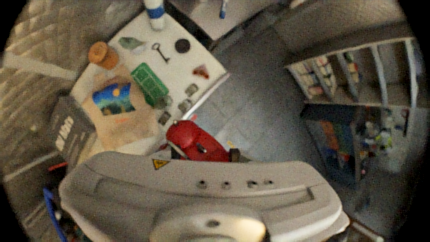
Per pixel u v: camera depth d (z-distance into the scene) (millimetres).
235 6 570
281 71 1598
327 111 1304
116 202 52
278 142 1692
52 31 152
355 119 880
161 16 395
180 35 507
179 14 738
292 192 75
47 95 279
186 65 528
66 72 327
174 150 138
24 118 178
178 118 544
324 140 1505
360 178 1191
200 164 102
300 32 1238
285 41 1548
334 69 1203
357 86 923
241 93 1502
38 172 346
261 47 1503
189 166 98
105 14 306
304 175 90
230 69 1446
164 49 500
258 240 53
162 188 72
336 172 1687
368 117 939
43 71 203
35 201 304
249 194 75
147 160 97
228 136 1520
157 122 527
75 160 370
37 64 161
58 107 330
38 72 181
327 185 74
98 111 429
